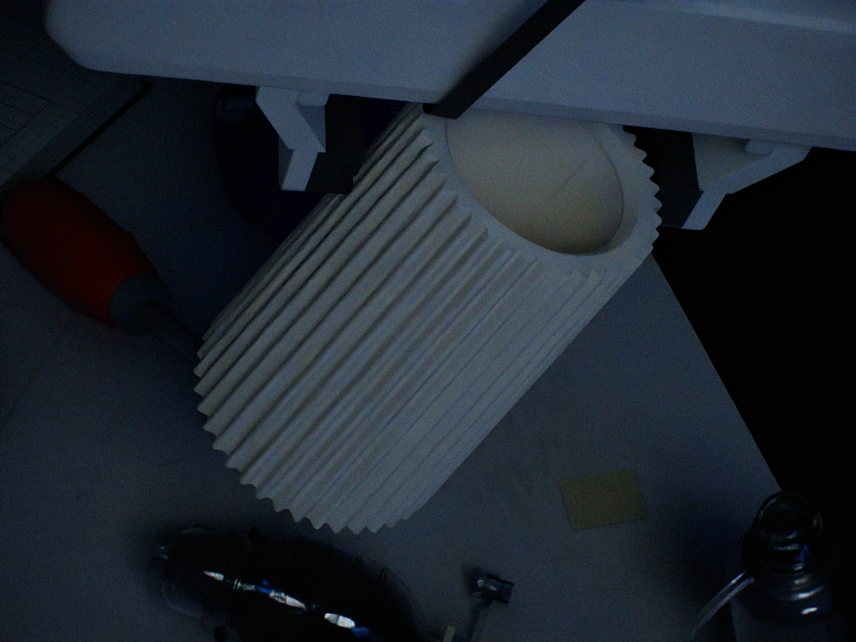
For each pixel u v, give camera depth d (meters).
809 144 0.445
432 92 0.423
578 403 0.674
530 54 0.415
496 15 0.404
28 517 0.656
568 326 0.464
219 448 0.508
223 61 0.412
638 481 0.651
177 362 0.698
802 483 1.827
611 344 0.691
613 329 0.695
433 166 0.442
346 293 0.466
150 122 0.783
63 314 0.717
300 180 0.463
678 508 0.642
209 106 0.787
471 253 0.443
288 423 0.491
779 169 0.465
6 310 0.720
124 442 0.675
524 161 0.488
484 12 0.404
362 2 0.399
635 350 0.688
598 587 0.624
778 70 0.422
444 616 0.620
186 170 0.763
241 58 0.411
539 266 0.443
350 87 0.421
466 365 0.468
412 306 0.459
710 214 0.481
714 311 1.976
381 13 0.402
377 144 0.467
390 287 0.458
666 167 0.474
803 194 2.078
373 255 0.461
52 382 0.695
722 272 2.010
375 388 0.475
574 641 0.611
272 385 0.489
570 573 0.628
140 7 0.397
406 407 0.479
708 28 0.410
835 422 1.872
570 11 0.386
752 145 0.456
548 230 0.491
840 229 2.040
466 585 0.628
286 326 0.486
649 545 0.633
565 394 0.677
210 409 0.510
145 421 0.681
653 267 0.714
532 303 0.451
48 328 0.713
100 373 0.697
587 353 0.689
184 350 0.678
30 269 0.711
